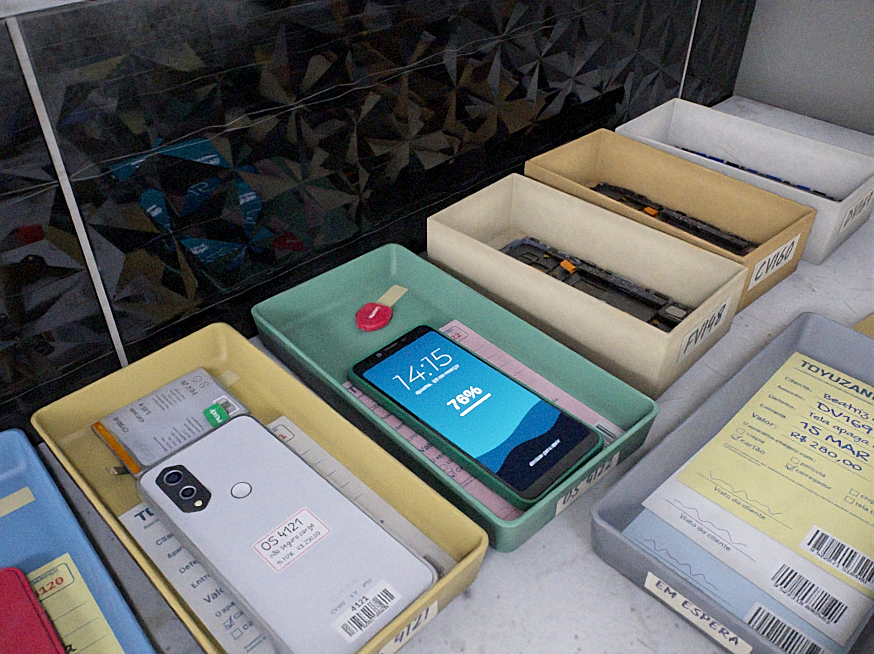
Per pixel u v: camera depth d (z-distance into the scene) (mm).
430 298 535
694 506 391
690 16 710
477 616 349
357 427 438
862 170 610
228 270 476
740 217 582
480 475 401
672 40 708
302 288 509
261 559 358
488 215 583
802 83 787
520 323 475
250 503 384
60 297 408
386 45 480
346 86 473
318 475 399
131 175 403
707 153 702
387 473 391
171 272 448
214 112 419
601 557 370
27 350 408
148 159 406
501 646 337
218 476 399
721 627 323
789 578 357
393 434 400
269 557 359
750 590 353
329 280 522
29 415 427
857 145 738
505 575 365
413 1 479
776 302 537
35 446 435
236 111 428
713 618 324
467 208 559
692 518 385
